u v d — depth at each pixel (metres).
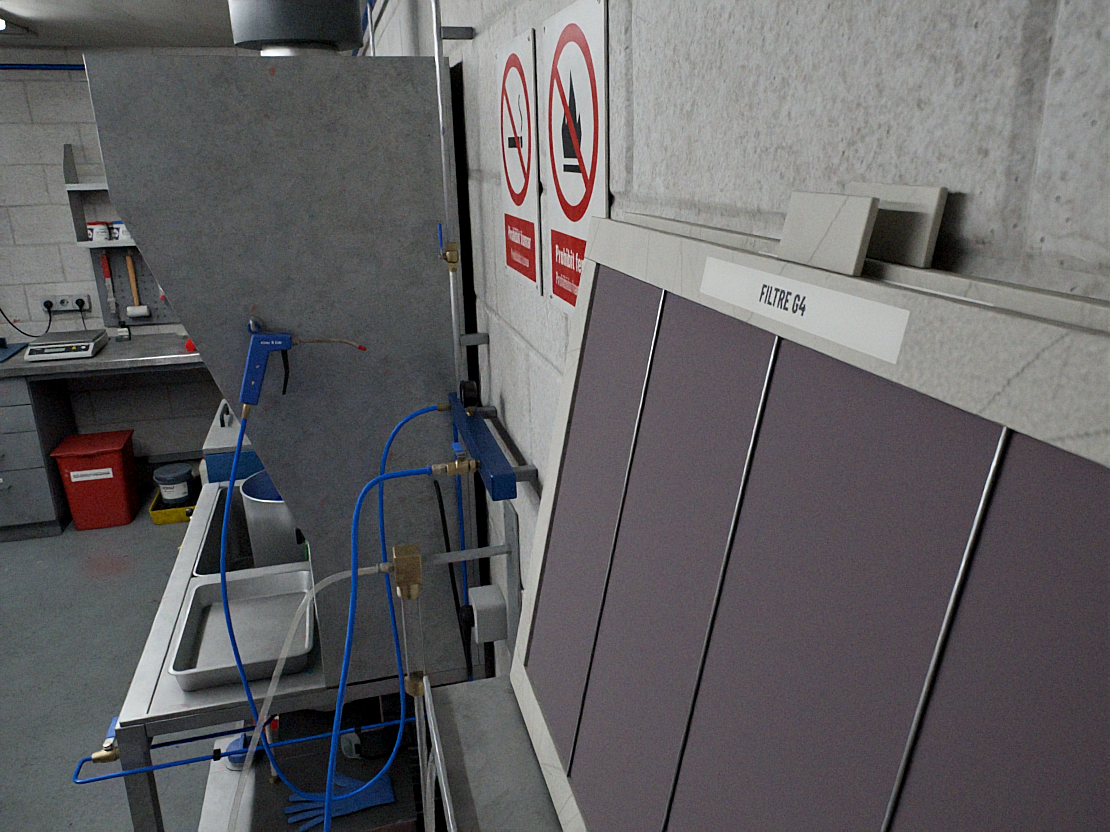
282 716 1.882
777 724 0.339
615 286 0.566
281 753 2.059
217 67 1.280
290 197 1.354
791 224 0.376
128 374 4.825
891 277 0.328
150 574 3.977
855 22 0.373
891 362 0.289
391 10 2.427
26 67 4.270
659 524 0.463
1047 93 0.280
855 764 0.293
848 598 0.304
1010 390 0.241
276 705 1.592
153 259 1.330
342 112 1.339
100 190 4.540
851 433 0.311
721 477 0.402
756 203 0.473
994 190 0.305
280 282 1.386
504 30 1.043
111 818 2.531
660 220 0.552
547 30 0.837
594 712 0.529
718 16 0.496
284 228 1.364
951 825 0.251
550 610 0.634
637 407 0.509
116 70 1.250
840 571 0.310
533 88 0.918
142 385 4.862
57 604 3.739
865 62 0.368
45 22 3.570
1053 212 0.281
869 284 0.305
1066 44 0.271
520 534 1.279
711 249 0.428
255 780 1.975
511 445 1.277
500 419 1.349
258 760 2.034
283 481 1.478
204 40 4.207
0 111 4.337
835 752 0.303
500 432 1.361
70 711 3.020
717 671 0.388
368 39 3.527
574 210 0.807
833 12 0.387
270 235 1.362
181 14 3.411
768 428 0.366
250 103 1.304
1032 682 0.229
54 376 4.171
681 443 0.447
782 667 0.339
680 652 0.425
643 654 0.467
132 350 4.373
